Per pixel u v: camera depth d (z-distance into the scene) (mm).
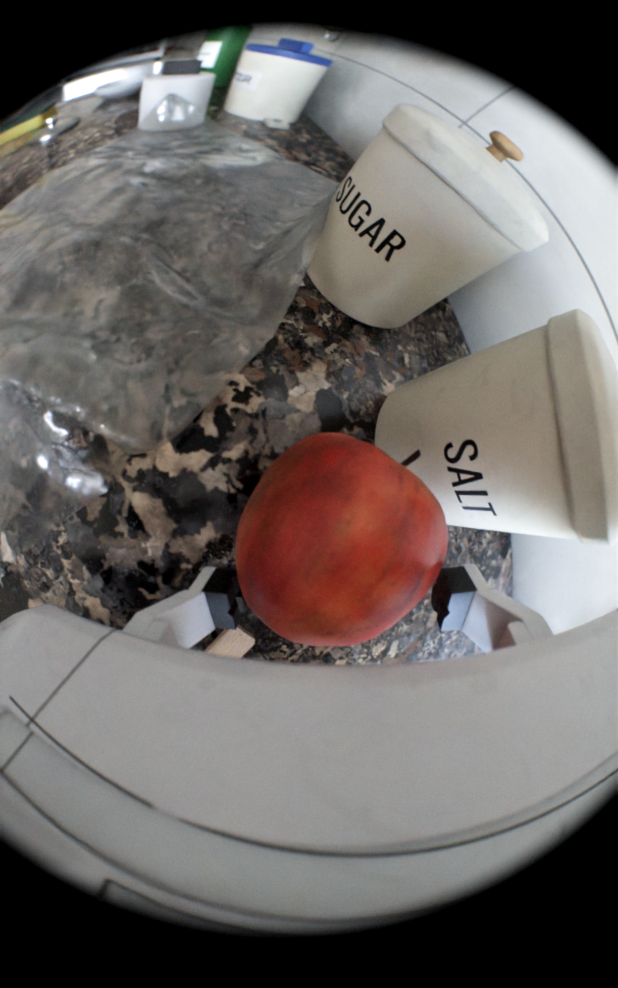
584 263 65
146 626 71
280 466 86
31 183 70
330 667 50
